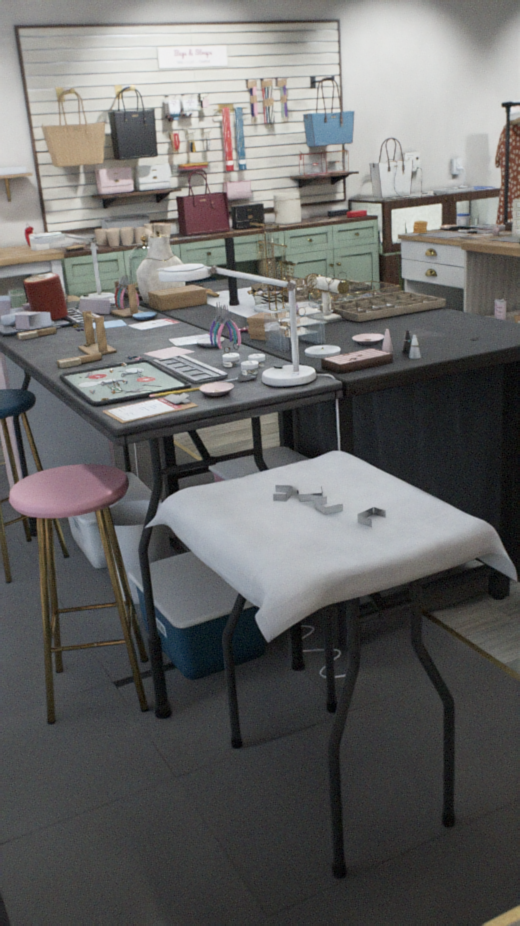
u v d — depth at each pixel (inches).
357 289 134.03
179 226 249.07
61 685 106.47
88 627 118.87
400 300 122.13
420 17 274.31
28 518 147.33
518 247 170.76
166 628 107.18
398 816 82.55
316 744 93.02
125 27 236.10
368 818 82.58
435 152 289.93
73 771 91.66
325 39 261.82
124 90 231.57
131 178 241.67
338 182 277.09
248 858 79.03
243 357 102.23
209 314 128.57
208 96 251.02
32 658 112.57
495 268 188.57
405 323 113.61
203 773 89.99
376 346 102.94
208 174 257.25
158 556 122.44
